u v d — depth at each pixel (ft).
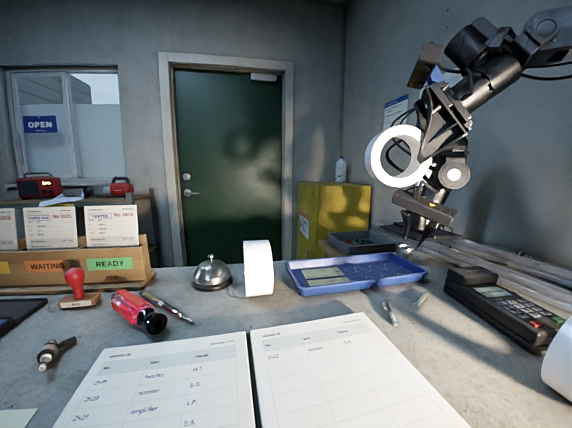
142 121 5.608
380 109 4.735
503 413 0.683
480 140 2.677
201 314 1.239
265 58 5.897
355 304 1.357
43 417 0.634
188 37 5.432
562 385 0.650
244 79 6.127
